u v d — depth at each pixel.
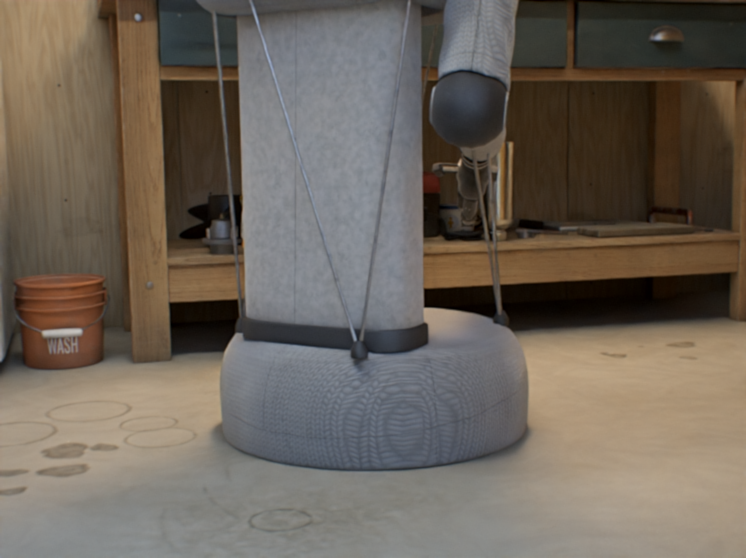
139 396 2.172
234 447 1.794
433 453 1.665
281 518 1.451
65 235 2.953
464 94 1.512
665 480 1.590
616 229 2.852
